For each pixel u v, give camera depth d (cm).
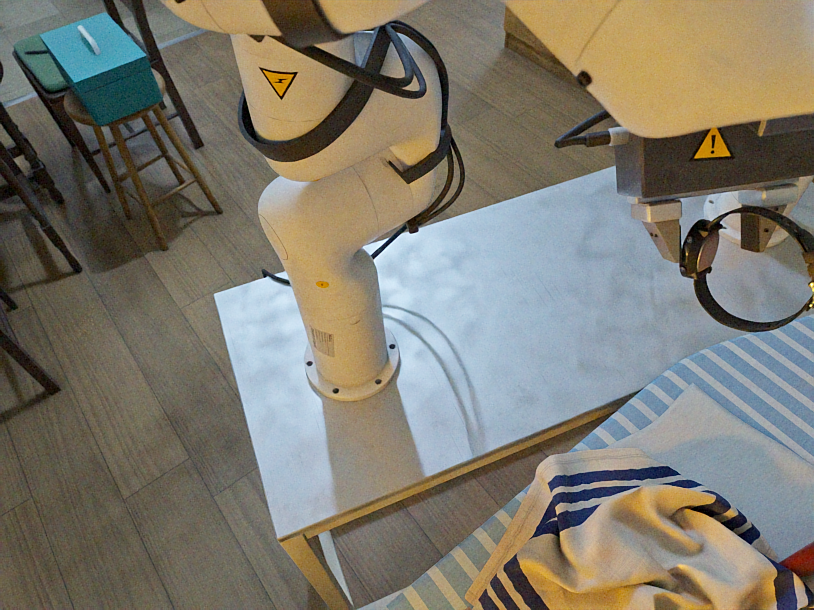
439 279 84.8
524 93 254.0
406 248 88.7
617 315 79.7
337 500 66.0
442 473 68.0
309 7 19.0
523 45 267.3
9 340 154.1
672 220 37.8
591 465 62.6
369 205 52.9
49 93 193.3
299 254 52.3
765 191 36.9
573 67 21.6
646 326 78.4
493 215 92.2
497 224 91.0
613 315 79.7
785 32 16.0
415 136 49.8
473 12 298.1
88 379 175.1
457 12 298.8
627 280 83.3
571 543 56.2
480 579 56.5
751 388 67.8
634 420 66.0
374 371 73.0
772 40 16.2
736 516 56.5
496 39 281.6
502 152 230.7
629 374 74.1
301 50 29.7
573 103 248.2
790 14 16.0
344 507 65.4
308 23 19.6
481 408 72.1
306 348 77.3
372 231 54.8
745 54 16.7
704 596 54.3
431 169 53.5
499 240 88.9
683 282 82.7
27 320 189.6
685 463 62.6
